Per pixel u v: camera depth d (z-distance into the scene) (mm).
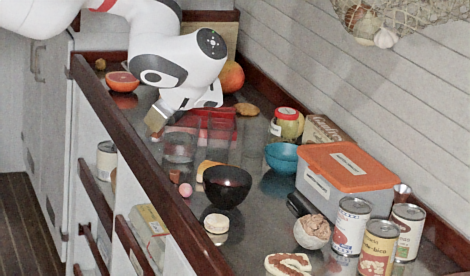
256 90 2685
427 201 1887
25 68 3595
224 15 2631
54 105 3016
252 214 1885
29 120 3576
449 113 1793
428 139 1874
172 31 1481
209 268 1616
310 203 1972
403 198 1811
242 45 2812
